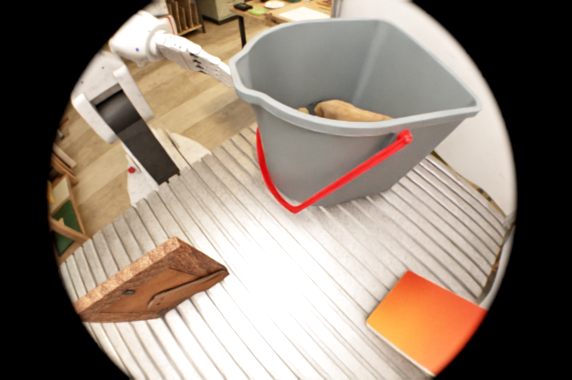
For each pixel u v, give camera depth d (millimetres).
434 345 268
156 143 744
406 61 364
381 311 347
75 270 393
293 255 418
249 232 440
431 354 260
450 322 282
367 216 469
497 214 454
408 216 456
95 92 512
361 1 417
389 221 450
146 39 332
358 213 459
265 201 473
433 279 391
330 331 356
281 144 311
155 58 385
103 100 590
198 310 378
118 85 584
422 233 436
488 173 448
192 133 1644
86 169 1499
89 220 1299
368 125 224
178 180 499
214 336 351
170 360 334
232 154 534
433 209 464
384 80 433
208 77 1996
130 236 434
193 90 1903
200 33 2493
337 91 510
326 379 328
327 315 367
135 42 336
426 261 409
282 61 396
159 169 792
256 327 369
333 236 438
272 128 295
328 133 235
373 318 344
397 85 403
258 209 464
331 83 485
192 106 1795
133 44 337
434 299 323
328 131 233
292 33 359
